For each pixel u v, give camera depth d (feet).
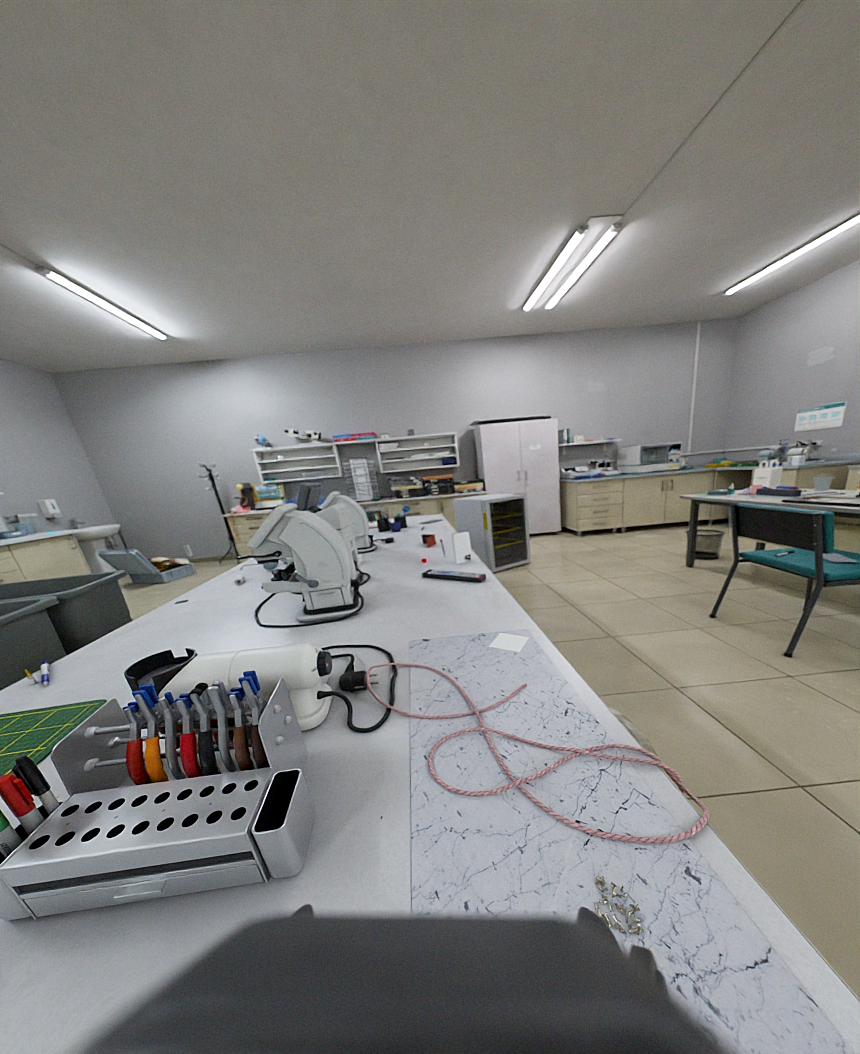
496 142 5.513
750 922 0.811
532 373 14.178
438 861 0.995
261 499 14.729
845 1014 0.672
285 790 1.139
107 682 2.149
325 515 3.419
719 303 12.411
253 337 11.826
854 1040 0.642
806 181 6.927
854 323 10.522
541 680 1.784
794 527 4.874
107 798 1.060
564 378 14.291
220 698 1.153
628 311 12.408
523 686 1.733
